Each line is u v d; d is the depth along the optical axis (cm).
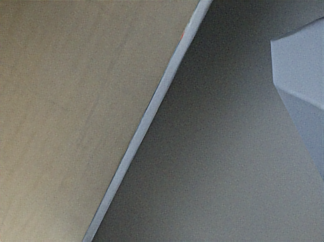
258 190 29.3
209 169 29.4
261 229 30.6
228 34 25.1
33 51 28.5
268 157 28.0
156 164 30.1
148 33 26.4
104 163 31.3
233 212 30.5
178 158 29.5
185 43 15.1
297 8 23.7
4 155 32.9
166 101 27.8
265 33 24.7
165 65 27.0
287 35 14.7
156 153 29.7
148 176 30.6
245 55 25.4
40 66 28.9
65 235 35.2
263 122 27.1
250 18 24.5
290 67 13.1
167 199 31.2
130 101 28.6
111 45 27.2
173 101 27.7
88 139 30.7
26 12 27.4
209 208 30.8
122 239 33.8
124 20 26.3
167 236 32.7
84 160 31.5
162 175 30.4
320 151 12.7
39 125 31.0
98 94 28.9
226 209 30.5
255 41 25.0
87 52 27.7
